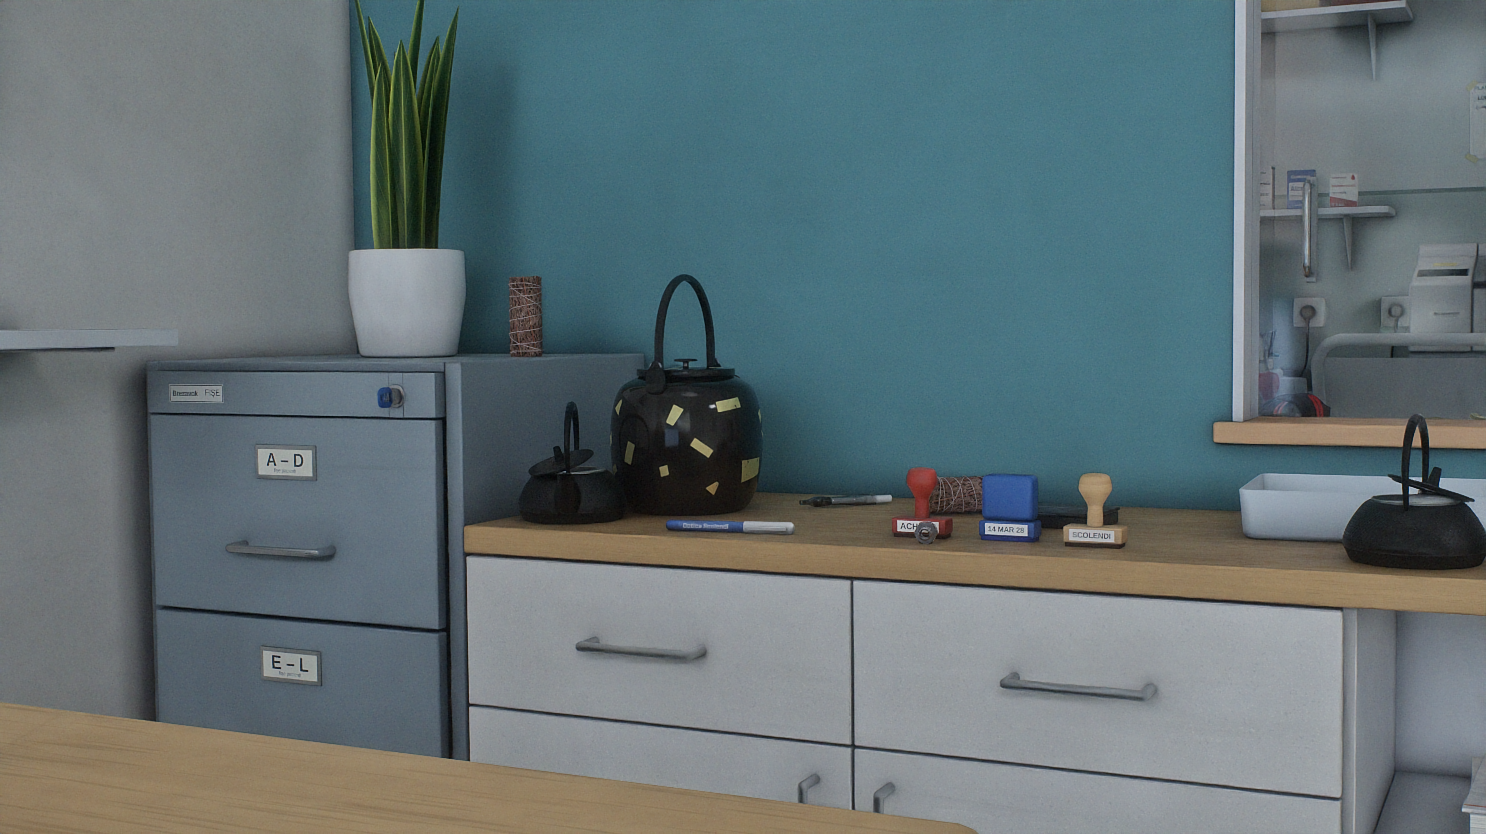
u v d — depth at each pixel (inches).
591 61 89.52
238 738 7.06
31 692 76.84
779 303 85.52
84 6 78.99
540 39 90.82
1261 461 75.65
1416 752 73.05
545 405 80.15
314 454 76.67
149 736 7.11
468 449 74.53
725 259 86.71
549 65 90.66
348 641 76.48
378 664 75.81
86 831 5.78
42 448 77.19
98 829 5.80
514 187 92.04
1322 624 57.95
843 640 65.77
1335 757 58.00
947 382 81.87
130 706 82.21
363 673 76.20
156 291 83.32
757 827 5.75
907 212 82.29
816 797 66.64
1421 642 72.73
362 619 76.06
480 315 93.45
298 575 77.54
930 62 81.37
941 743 64.23
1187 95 76.19
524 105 91.48
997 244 80.41
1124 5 77.20
